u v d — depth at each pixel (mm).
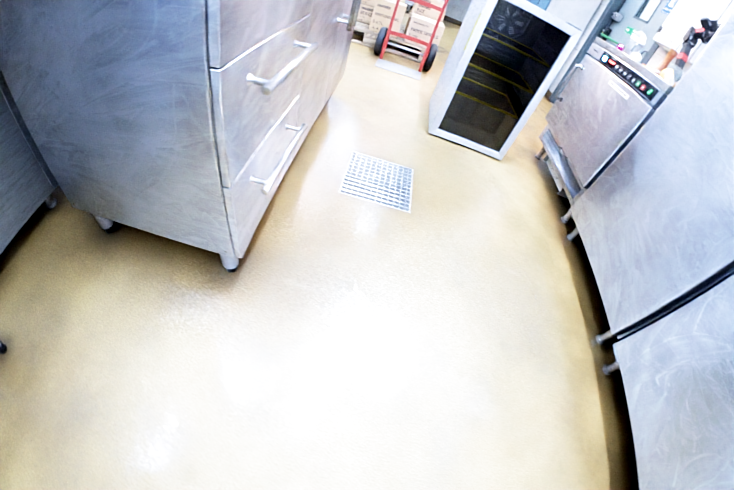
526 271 1211
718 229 605
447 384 835
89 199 615
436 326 944
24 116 404
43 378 500
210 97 391
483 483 677
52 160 509
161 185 548
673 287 734
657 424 638
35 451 397
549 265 1279
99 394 546
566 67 2831
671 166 806
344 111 1573
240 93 446
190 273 819
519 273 1191
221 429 610
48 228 724
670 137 815
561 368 965
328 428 685
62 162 513
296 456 624
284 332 804
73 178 555
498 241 1271
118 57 329
